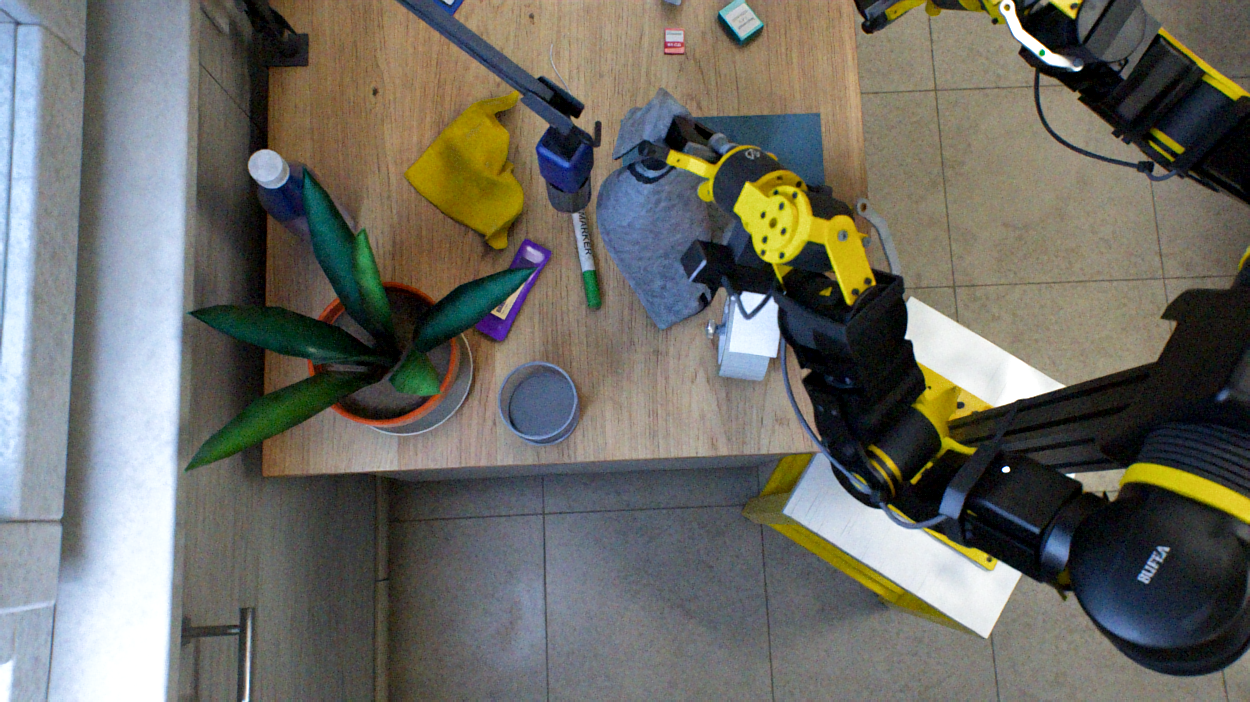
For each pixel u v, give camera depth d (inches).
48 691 31.09
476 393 44.41
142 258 33.42
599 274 45.49
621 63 47.24
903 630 71.62
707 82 47.20
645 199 37.59
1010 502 28.59
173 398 32.70
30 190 29.68
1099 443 30.28
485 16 47.44
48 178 30.32
